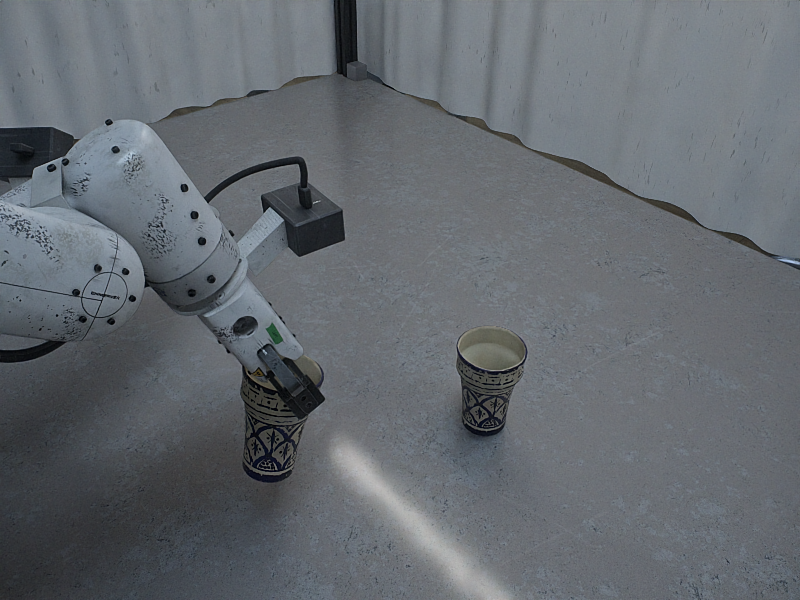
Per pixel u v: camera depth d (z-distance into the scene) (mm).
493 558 722
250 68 1708
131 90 1530
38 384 916
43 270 401
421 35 1626
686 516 765
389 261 1151
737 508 774
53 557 718
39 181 481
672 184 1294
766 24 1050
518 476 806
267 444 695
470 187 1354
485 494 786
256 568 711
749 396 912
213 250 542
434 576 706
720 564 720
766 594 694
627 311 1051
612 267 1143
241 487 790
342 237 608
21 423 862
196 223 524
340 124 1583
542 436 854
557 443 846
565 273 1128
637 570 713
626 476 807
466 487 793
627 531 749
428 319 1032
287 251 1171
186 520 755
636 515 766
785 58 1051
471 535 744
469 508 771
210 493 783
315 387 661
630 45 1257
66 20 1382
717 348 987
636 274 1128
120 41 1467
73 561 715
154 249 513
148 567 710
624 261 1157
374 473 807
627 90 1292
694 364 960
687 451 838
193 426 861
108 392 906
